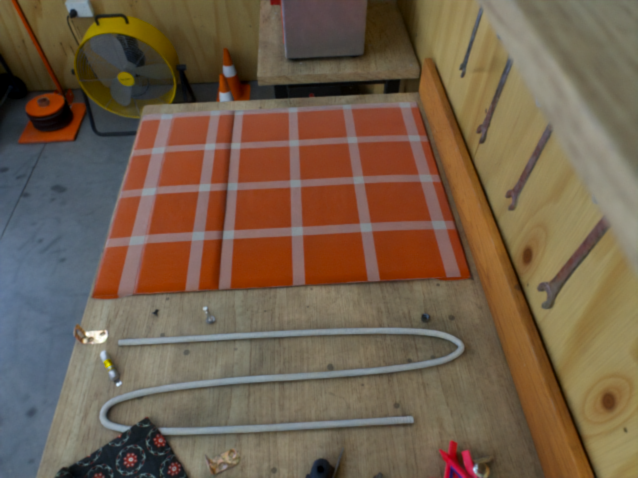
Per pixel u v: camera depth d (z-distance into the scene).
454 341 0.792
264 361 0.784
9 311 1.894
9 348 1.792
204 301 0.859
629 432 0.522
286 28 1.239
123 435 0.705
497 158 0.835
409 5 1.416
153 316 0.841
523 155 0.736
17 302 1.920
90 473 0.678
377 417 0.723
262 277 0.882
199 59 2.750
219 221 0.965
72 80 2.814
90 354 0.797
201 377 0.768
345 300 0.855
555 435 0.629
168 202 1.002
